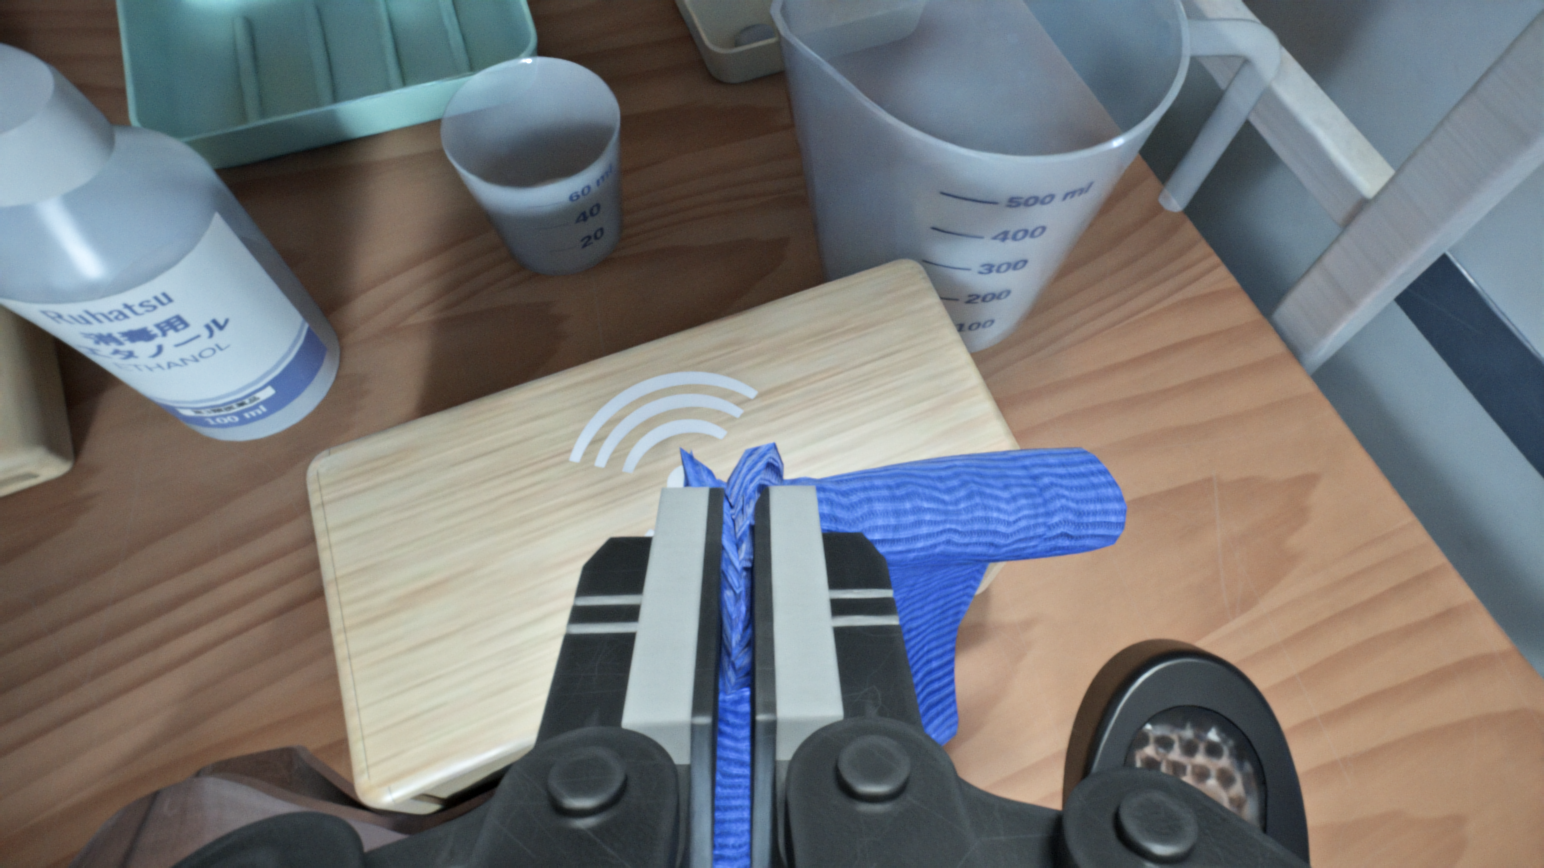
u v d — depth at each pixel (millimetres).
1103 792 68
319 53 351
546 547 208
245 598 263
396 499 210
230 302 240
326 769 223
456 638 197
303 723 249
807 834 63
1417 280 365
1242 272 457
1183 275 346
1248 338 335
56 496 273
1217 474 308
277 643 258
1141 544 294
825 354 237
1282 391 326
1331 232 399
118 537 268
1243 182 436
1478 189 258
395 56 355
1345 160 301
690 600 87
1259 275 447
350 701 190
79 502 272
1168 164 479
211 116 339
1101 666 275
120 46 353
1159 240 353
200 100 341
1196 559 293
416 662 194
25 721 247
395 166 338
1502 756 273
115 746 245
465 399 297
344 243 320
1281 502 305
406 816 206
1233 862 63
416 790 184
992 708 266
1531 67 234
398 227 325
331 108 318
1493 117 246
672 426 224
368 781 183
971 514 141
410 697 191
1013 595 282
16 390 271
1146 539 295
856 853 62
